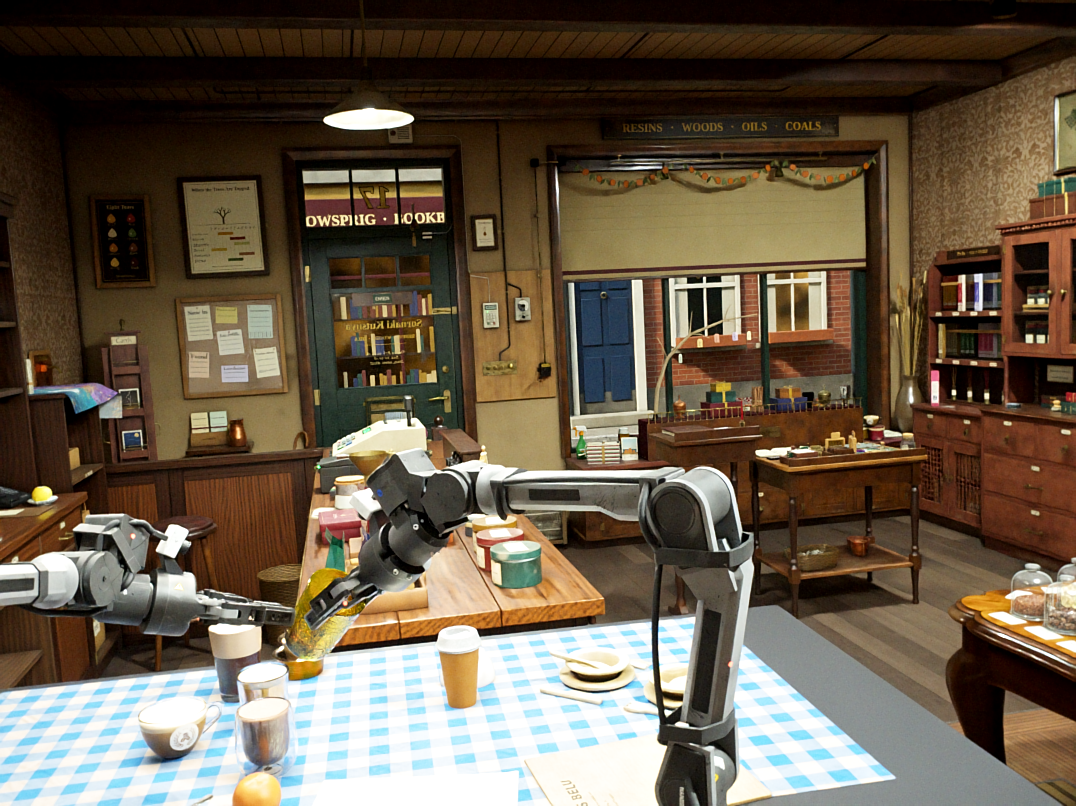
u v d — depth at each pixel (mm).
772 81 5329
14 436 3790
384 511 1085
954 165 6189
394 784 1289
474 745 1395
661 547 872
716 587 870
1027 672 2146
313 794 1274
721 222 6560
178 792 1299
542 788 1251
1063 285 4973
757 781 1240
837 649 1703
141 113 5553
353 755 1383
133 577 1041
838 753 1313
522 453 6262
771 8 4233
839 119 6509
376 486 1078
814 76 5364
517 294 6136
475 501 1017
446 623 1971
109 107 5493
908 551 5567
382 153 5877
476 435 6162
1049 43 5206
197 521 4289
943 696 3549
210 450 5586
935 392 6106
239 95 5513
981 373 6040
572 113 6088
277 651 1719
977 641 2285
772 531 6218
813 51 5192
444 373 6144
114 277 5630
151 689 1679
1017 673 2177
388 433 3689
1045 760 3021
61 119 5476
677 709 931
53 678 3396
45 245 5065
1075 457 4795
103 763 1399
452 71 4944
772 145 6401
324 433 6020
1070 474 4837
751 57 5252
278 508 4688
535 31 4555
